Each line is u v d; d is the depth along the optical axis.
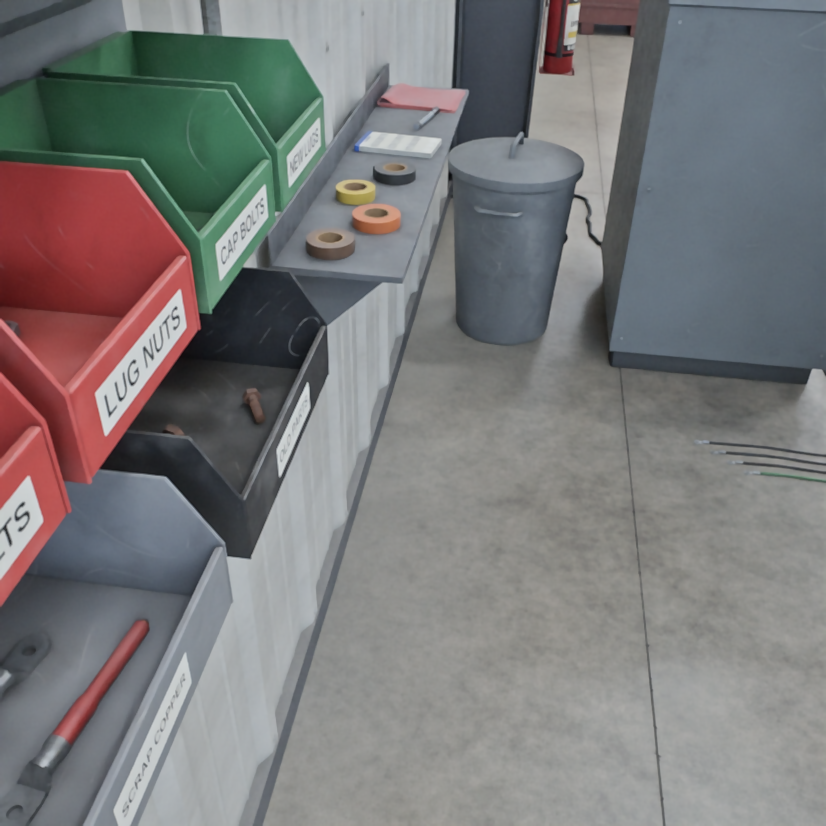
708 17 2.092
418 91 1.952
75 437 0.356
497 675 1.764
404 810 1.522
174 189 0.603
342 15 1.571
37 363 0.336
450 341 2.868
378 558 2.031
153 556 0.579
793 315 2.512
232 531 0.616
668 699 1.725
